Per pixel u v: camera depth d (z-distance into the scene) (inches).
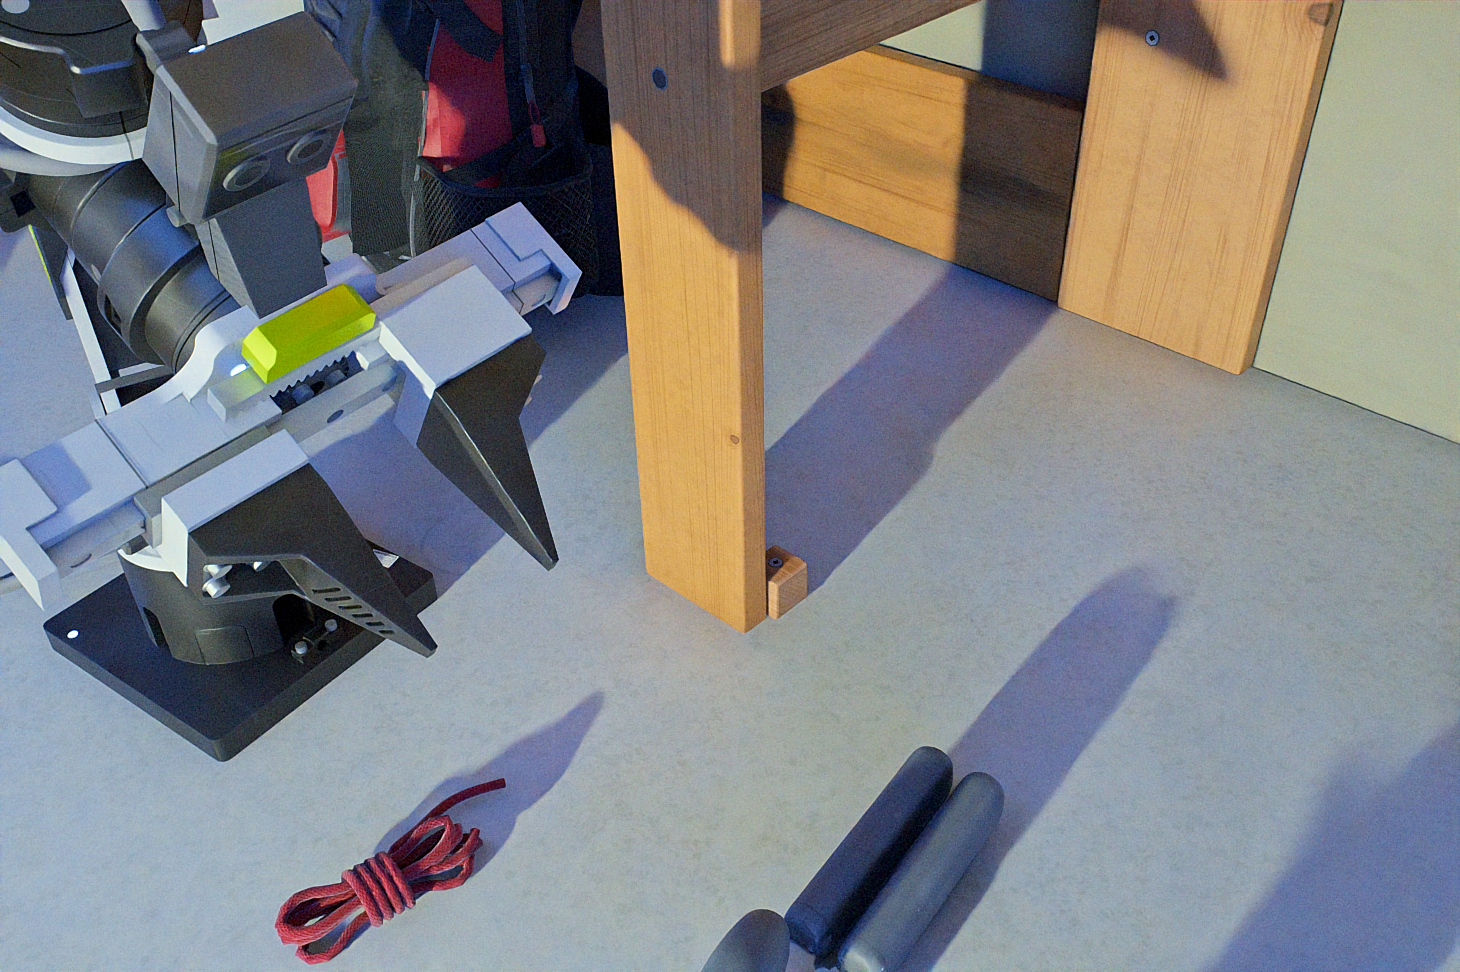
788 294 38.29
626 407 33.83
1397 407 32.54
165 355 15.10
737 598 26.53
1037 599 27.78
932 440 32.40
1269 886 22.08
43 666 26.83
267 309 14.44
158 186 14.81
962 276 38.92
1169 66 31.73
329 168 33.82
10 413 34.22
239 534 13.82
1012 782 23.94
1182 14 30.93
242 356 14.61
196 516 13.64
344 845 23.15
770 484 31.13
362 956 21.40
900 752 24.56
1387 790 23.62
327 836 23.31
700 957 21.26
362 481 31.57
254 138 12.41
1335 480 30.79
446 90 33.52
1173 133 32.44
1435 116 28.91
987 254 38.13
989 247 37.96
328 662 26.03
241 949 21.55
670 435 25.54
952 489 30.83
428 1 31.77
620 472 31.63
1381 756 24.24
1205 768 24.10
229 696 25.20
